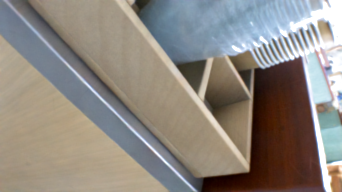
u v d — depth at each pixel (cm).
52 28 21.6
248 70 40.7
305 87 34.2
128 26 19.2
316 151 26.8
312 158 26.5
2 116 32.5
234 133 32.7
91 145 30.8
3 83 26.9
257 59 33.6
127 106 26.0
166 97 23.5
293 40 30.3
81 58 23.0
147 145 27.3
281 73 39.2
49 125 30.4
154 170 30.8
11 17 19.8
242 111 34.8
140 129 27.0
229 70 33.4
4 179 54.5
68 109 26.7
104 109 24.9
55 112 27.9
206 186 32.4
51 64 22.4
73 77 22.8
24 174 47.1
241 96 35.9
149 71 21.8
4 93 28.3
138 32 19.4
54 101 26.4
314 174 25.1
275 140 31.1
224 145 26.1
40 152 37.1
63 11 19.9
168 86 22.5
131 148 28.6
